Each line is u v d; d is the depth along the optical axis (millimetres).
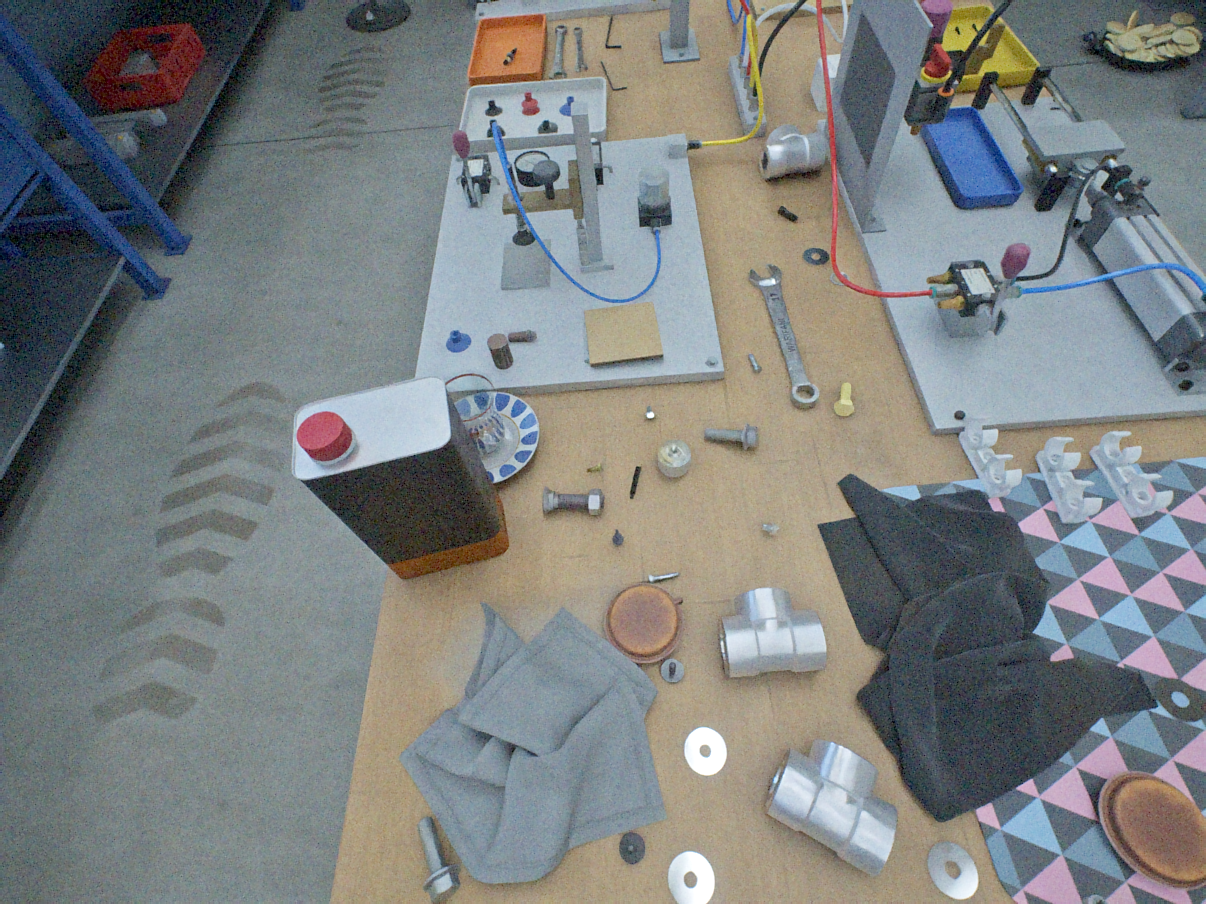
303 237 2263
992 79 849
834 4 1080
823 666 483
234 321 2052
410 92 2757
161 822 1276
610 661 517
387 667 536
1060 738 468
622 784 473
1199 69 2412
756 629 488
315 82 2861
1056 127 764
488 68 1065
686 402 664
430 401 446
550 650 531
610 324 696
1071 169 755
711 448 631
